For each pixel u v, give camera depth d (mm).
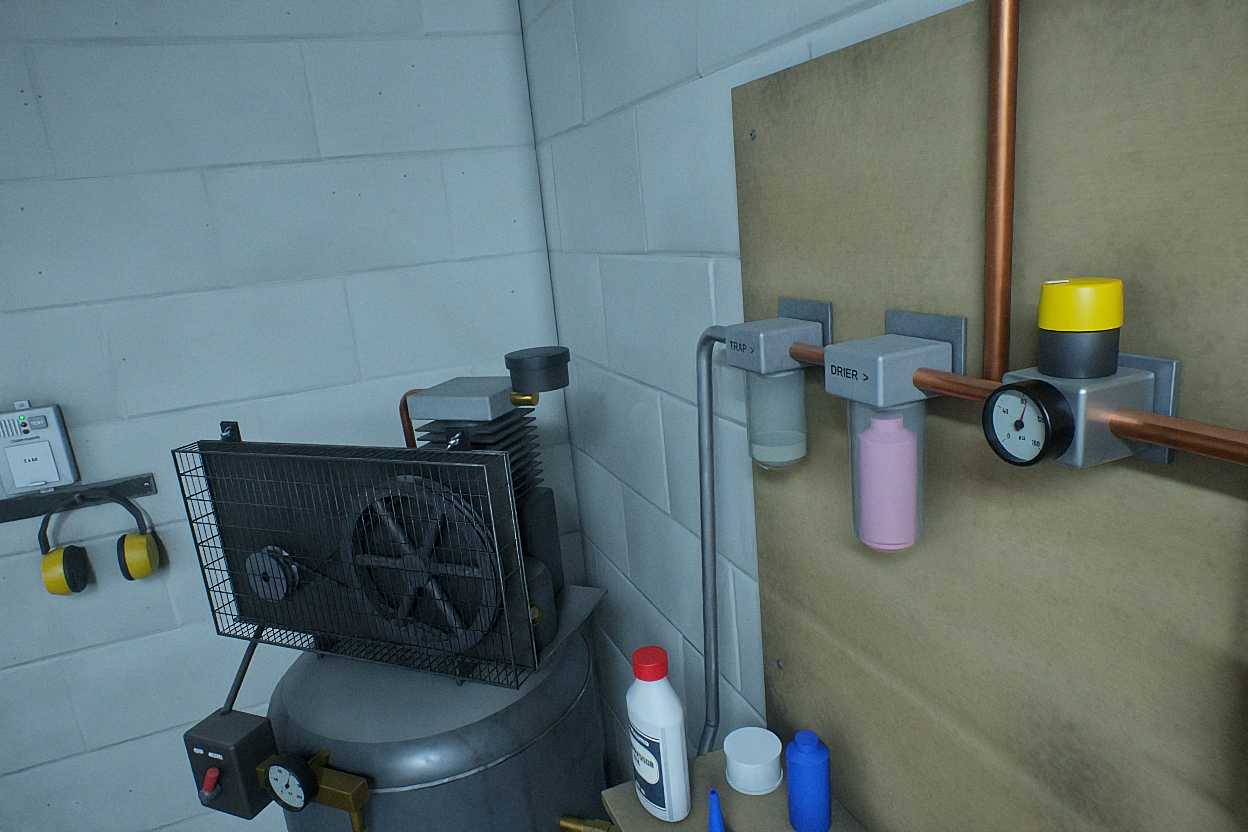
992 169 503
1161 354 443
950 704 665
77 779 1471
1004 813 628
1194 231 415
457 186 1501
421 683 1115
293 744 1089
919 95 575
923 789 721
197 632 1494
